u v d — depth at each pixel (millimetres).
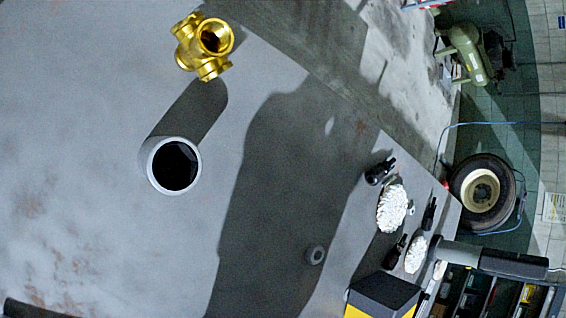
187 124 202
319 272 293
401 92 1971
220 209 221
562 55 1765
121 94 171
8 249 115
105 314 158
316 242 287
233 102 224
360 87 1648
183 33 165
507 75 2482
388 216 350
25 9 116
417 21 2212
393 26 1917
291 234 266
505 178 1901
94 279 157
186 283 202
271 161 249
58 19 135
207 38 185
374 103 1746
